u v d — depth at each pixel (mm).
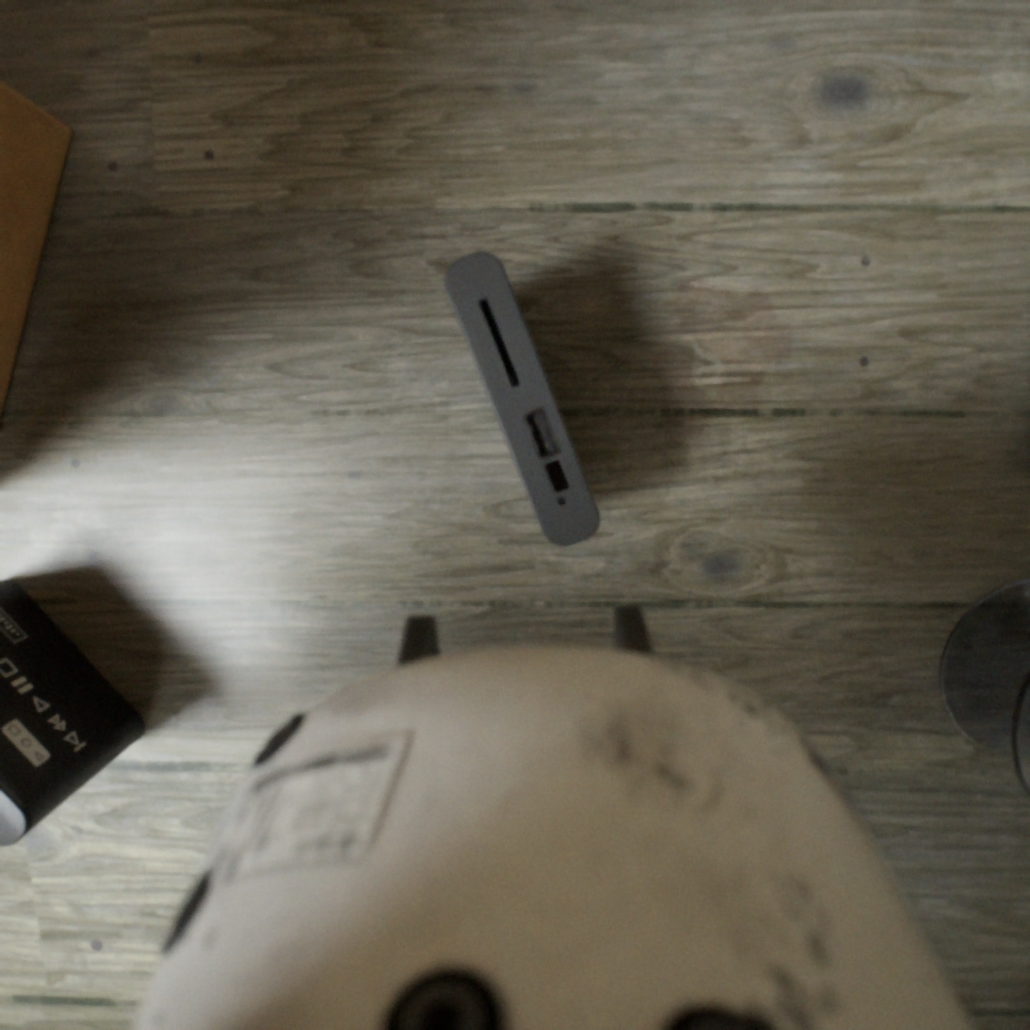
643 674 74
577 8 238
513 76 241
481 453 260
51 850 288
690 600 267
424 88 242
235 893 59
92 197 250
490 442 260
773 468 259
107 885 290
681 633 269
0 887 291
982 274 248
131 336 256
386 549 266
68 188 249
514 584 267
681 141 243
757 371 254
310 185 248
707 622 268
